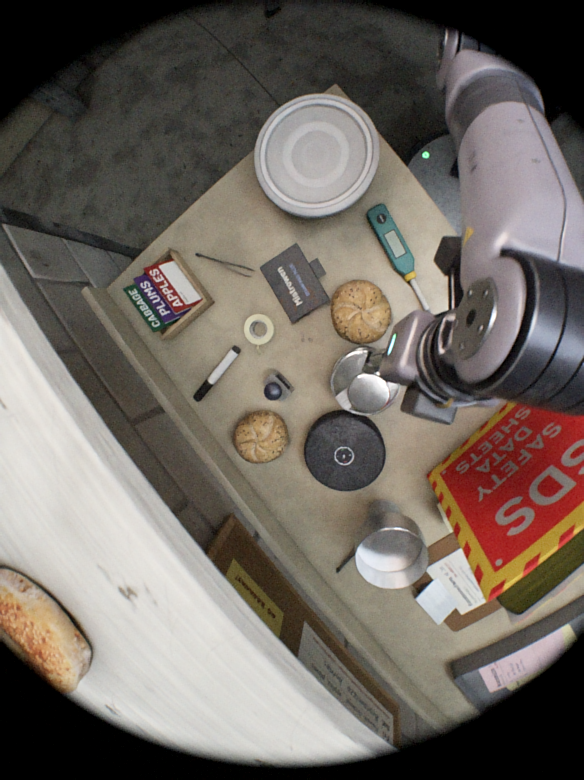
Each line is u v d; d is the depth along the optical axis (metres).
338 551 0.672
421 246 0.553
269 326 0.601
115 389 0.546
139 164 1.510
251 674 0.167
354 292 0.538
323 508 0.661
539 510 0.345
